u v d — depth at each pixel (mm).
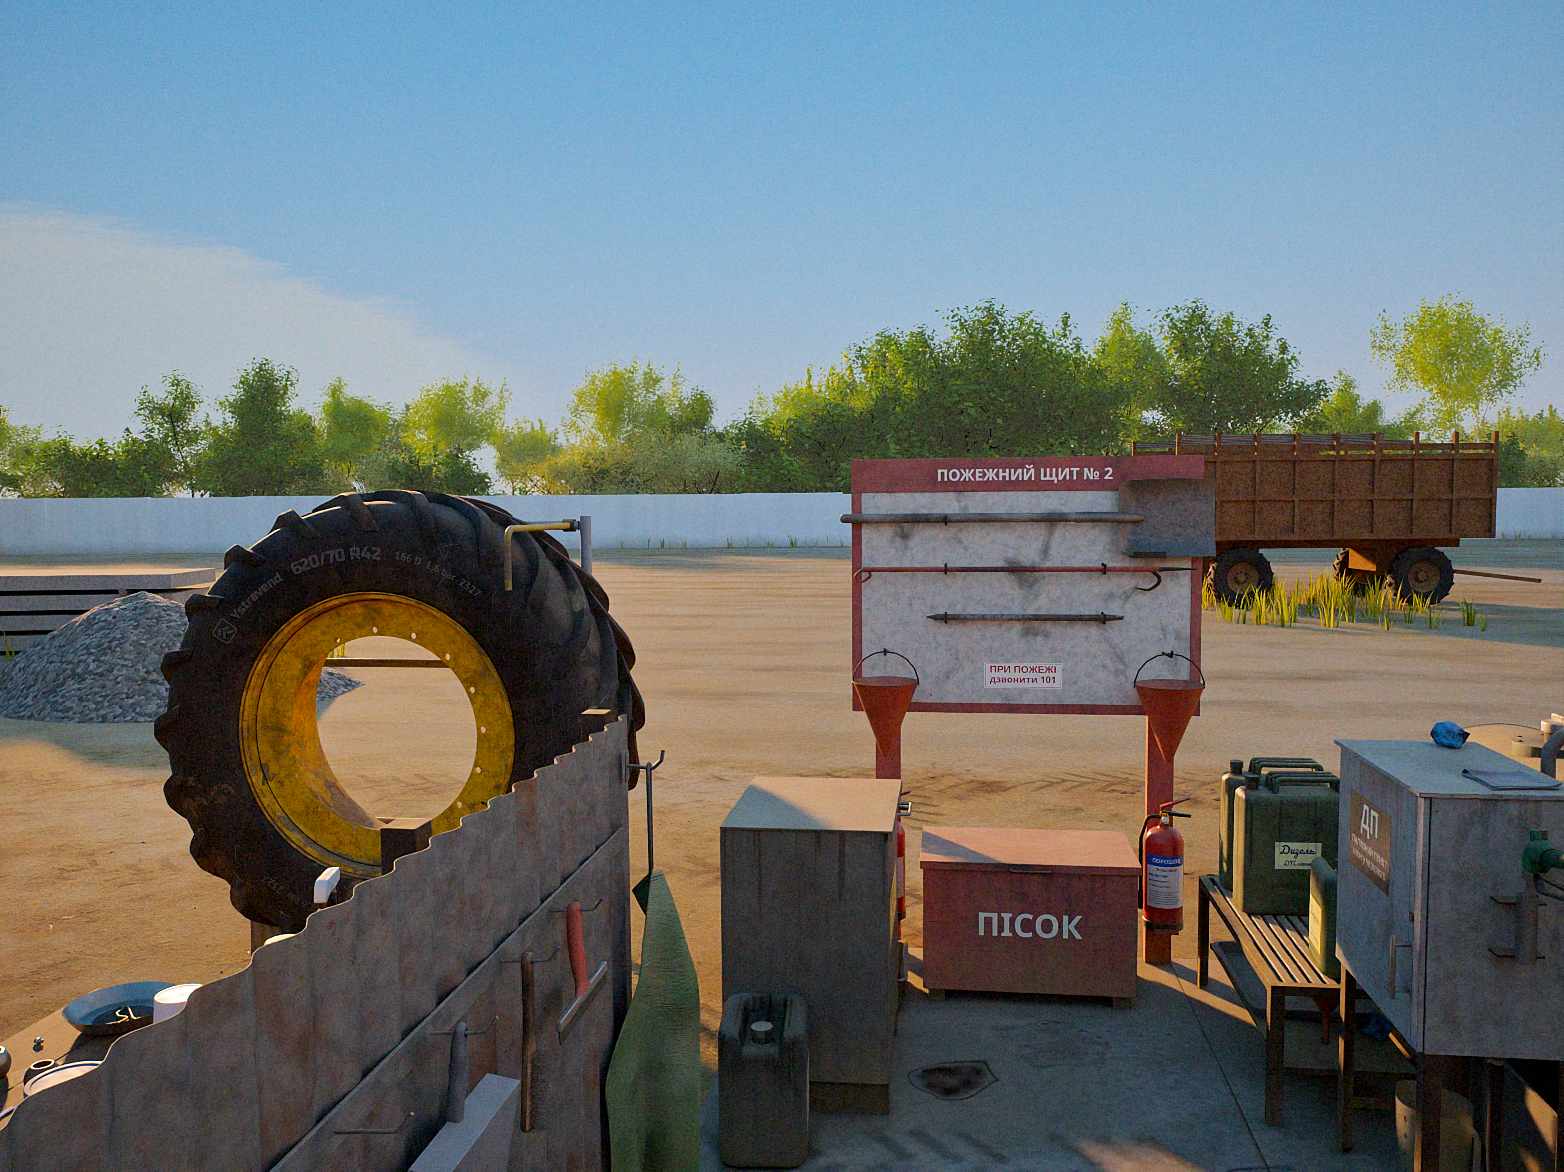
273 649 4668
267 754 4751
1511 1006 2740
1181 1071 3864
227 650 4640
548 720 4480
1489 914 2732
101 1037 2219
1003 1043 4074
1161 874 4574
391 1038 1437
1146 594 4650
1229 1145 3419
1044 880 4326
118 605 11556
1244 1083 3781
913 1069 3893
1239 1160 3341
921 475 4725
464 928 1650
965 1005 4383
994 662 4746
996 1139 3462
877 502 4761
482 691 4618
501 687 4550
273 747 4746
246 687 4676
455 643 4620
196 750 4675
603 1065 2342
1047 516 4600
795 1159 3305
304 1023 1241
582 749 2201
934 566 4750
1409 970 2820
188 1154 1054
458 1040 1508
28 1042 2200
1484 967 2742
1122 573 4657
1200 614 4623
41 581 13222
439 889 1602
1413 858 2796
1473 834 2724
